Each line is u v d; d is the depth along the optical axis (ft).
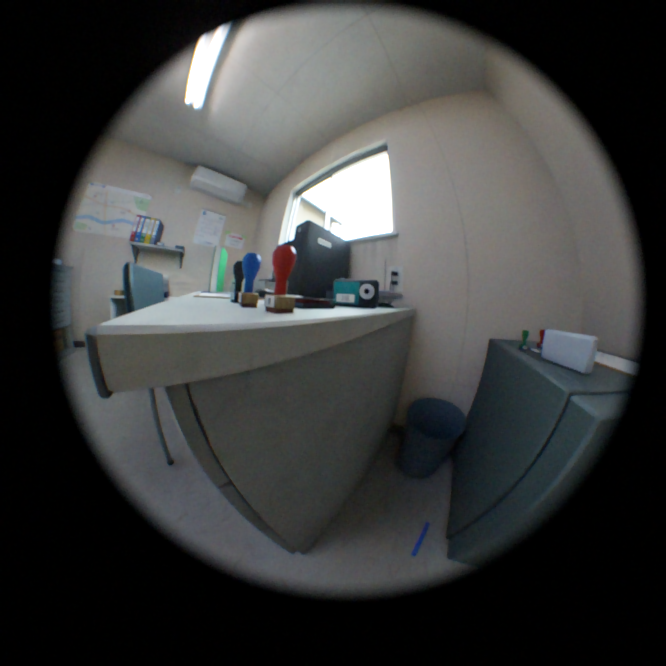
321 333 0.358
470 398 1.324
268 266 4.600
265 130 2.468
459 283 1.586
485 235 1.345
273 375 0.270
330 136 3.116
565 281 0.628
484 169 1.183
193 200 3.257
